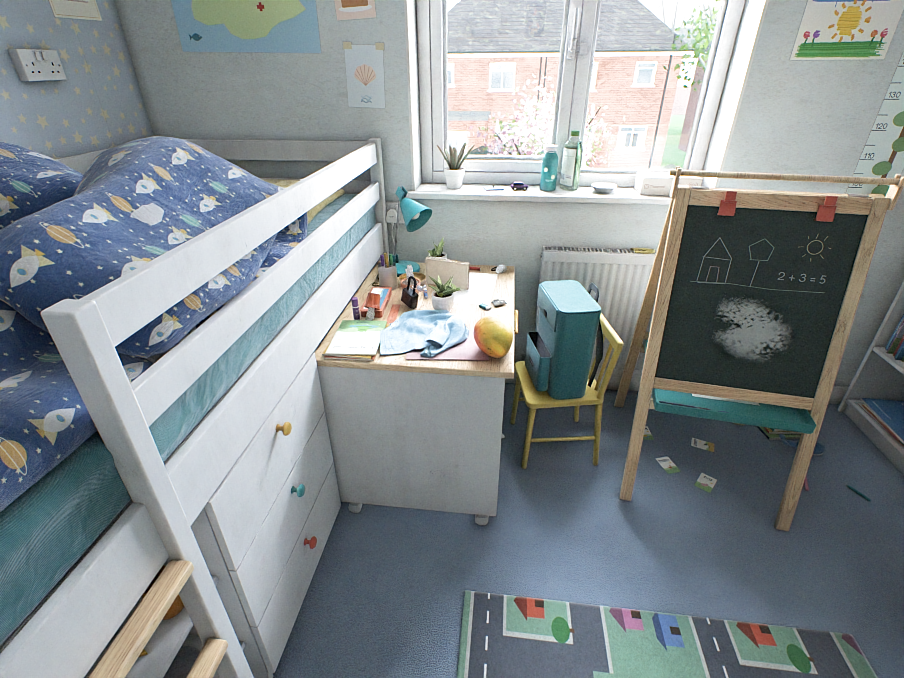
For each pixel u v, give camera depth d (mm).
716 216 1453
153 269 720
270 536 1155
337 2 1704
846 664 1270
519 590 1466
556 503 1755
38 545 586
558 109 1958
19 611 570
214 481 909
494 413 1418
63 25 1596
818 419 1522
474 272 1979
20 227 734
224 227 896
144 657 880
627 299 2036
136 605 966
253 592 1086
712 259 1486
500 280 1904
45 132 1555
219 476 925
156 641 905
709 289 1511
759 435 2069
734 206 1424
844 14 1550
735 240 1456
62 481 613
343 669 1277
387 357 1406
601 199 1903
